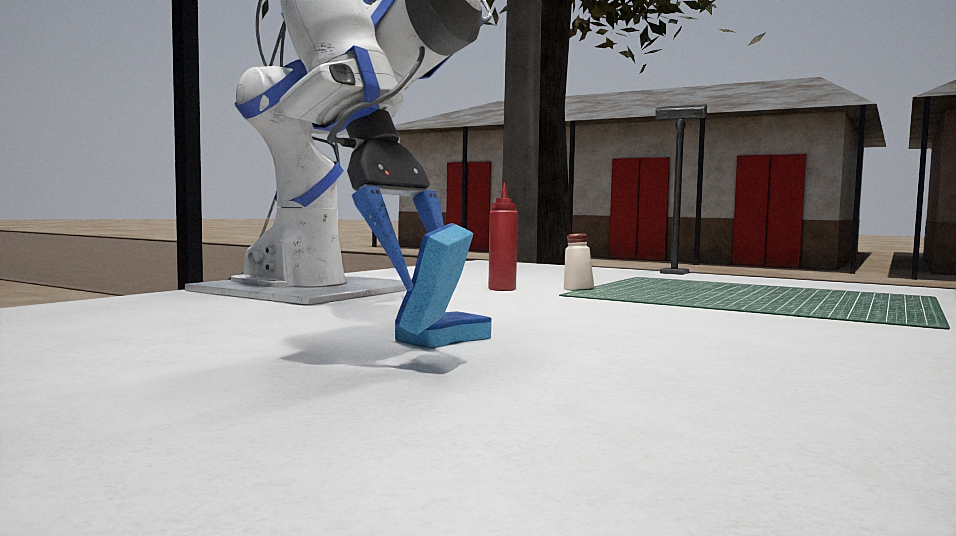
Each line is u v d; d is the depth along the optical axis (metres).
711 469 0.425
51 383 0.599
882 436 0.495
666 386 0.626
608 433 0.491
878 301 1.257
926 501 0.383
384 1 0.760
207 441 0.460
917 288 1.524
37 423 0.491
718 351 0.789
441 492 0.384
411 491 0.384
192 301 1.120
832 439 0.486
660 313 1.078
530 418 0.523
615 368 0.695
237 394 0.575
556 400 0.574
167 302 1.104
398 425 0.500
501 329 0.909
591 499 0.378
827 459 0.446
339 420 0.510
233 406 0.540
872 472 0.425
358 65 0.685
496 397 0.580
